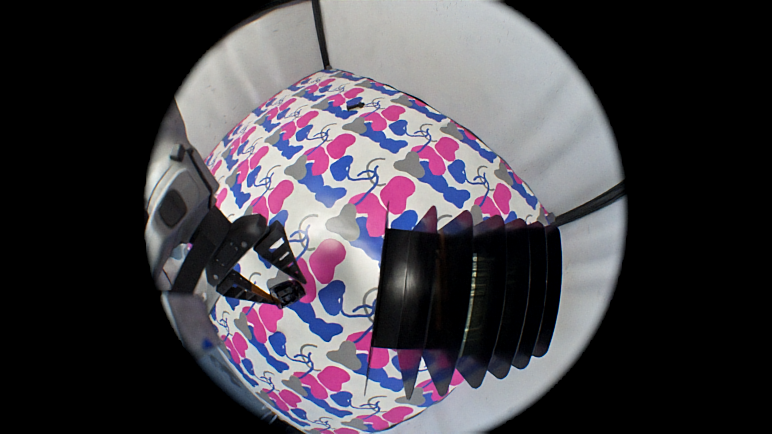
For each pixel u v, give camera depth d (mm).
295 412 151
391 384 239
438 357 161
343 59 582
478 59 252
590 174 171
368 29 348
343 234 366
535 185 402
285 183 407
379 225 375
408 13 216
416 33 286
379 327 279
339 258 347
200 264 57
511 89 257
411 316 204
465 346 176
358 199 394
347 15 295
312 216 378
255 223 117
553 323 117
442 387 110
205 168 77
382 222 377
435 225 170
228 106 410
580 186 224
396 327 280
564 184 282
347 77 621
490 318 149
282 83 576
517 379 120
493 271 175
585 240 196
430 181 416
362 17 290
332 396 211
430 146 457
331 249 353
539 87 178
